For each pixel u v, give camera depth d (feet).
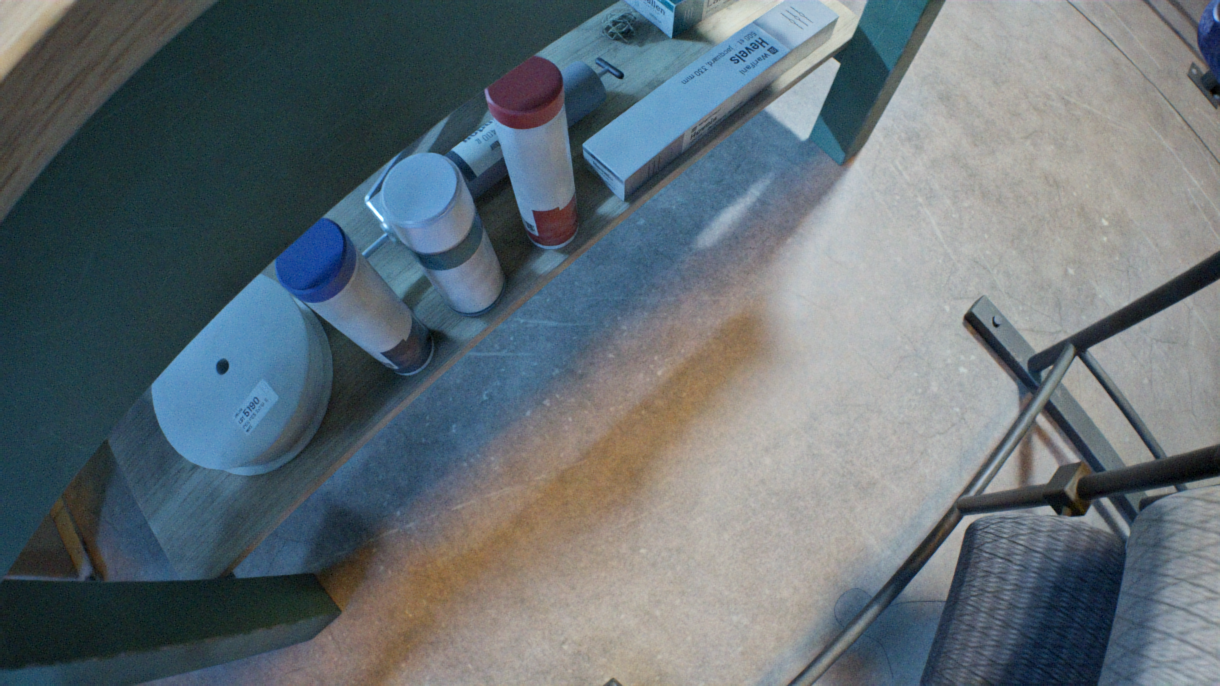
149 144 0.537
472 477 2.743
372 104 0.777
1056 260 3.071
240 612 1.808
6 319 0.490
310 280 1.319
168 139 0.555
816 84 3.322
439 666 2.514
